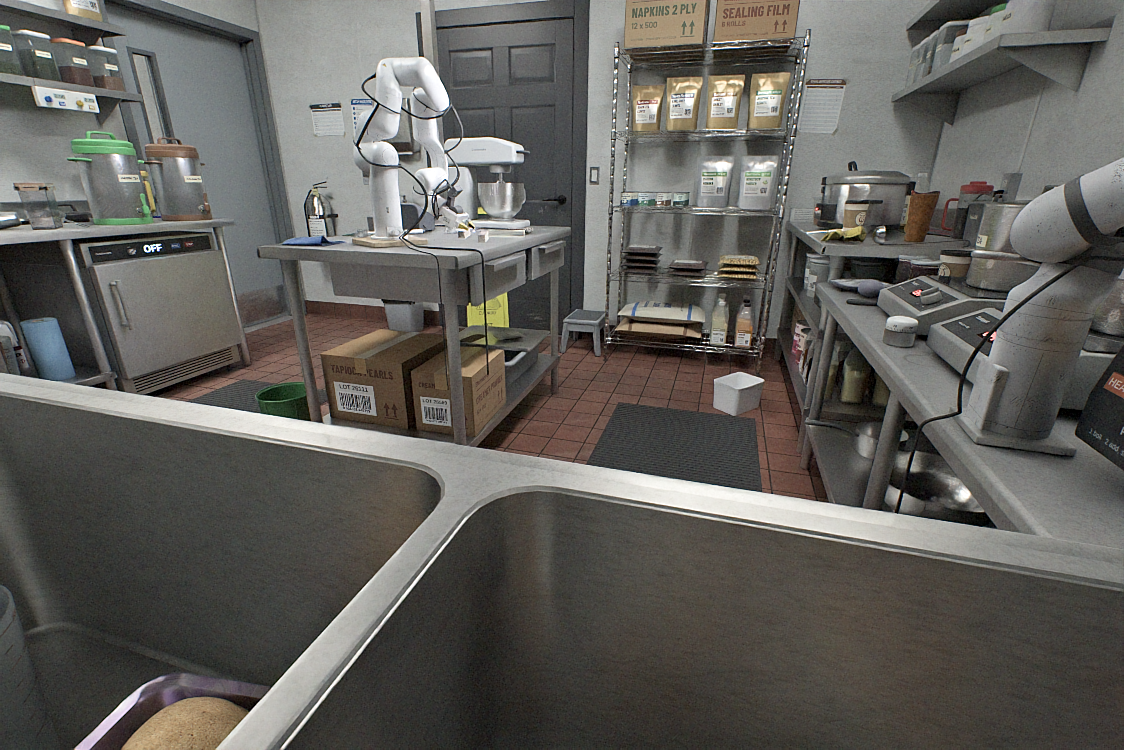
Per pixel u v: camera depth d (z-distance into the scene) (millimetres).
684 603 370
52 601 621
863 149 3049
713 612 365
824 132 3074
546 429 2497
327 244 1780
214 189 3786
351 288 1828
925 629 325
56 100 2544
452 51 3542
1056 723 318
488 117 3618
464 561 343
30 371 2563
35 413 526
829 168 3130
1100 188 598
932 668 331
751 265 3070
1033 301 687
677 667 389
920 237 2011
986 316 1059
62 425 519
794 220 3163
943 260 1708
